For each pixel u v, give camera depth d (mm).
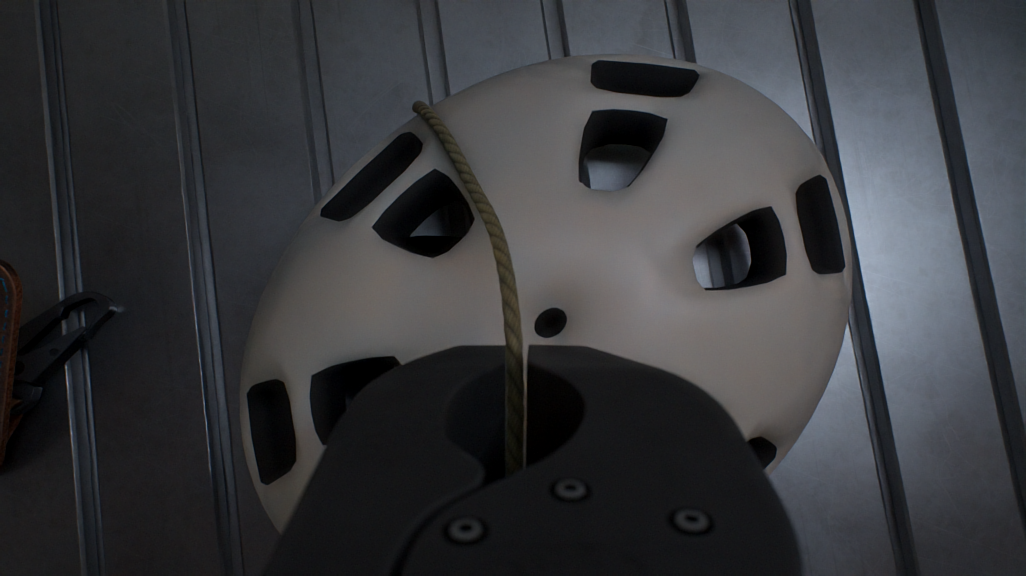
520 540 89
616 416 121
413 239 359
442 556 86
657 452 109
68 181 376
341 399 252
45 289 359
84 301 354
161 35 372
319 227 261
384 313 230
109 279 360
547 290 228
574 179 234
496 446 157
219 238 362
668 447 111
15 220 362
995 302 365
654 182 233
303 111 370
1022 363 361
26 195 363
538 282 227
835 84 374
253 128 368
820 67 376
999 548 352
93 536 356
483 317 226
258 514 349
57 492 349
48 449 351
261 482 280
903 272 365
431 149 248
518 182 233
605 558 86
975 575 351
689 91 266
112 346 356
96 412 353
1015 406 360
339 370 243
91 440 364
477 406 145
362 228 244
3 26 372
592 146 258
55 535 347
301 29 386
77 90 369
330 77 371
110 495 349
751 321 232
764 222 247
